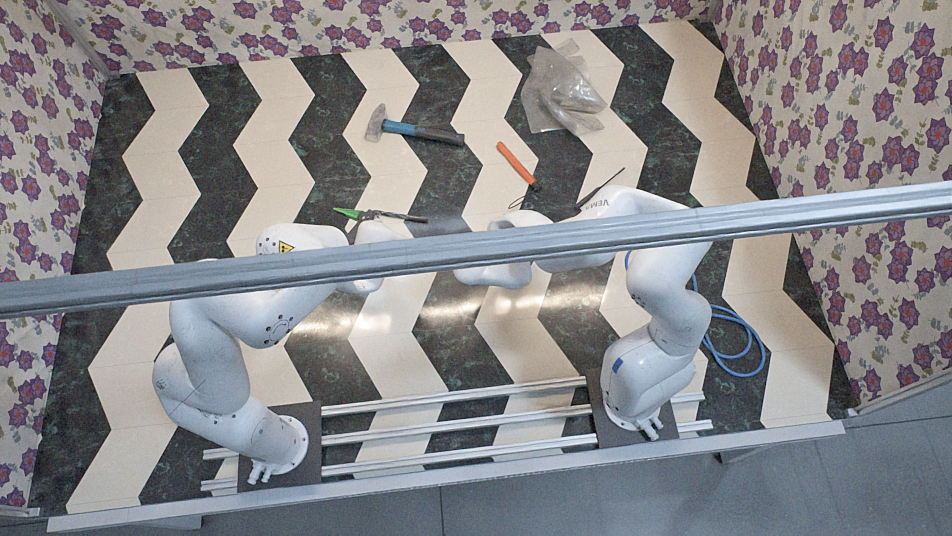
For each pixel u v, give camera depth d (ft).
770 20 5.176
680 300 2.801
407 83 5.933
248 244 5.201
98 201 5.400
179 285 1.392
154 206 5.372
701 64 5.994
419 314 4.914
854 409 4.496
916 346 3.916
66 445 4.506
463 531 6.581
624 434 4.410
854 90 4.231
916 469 6.800
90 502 4.336
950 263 3.574
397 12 5.746
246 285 1.435
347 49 6.078
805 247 5.030
